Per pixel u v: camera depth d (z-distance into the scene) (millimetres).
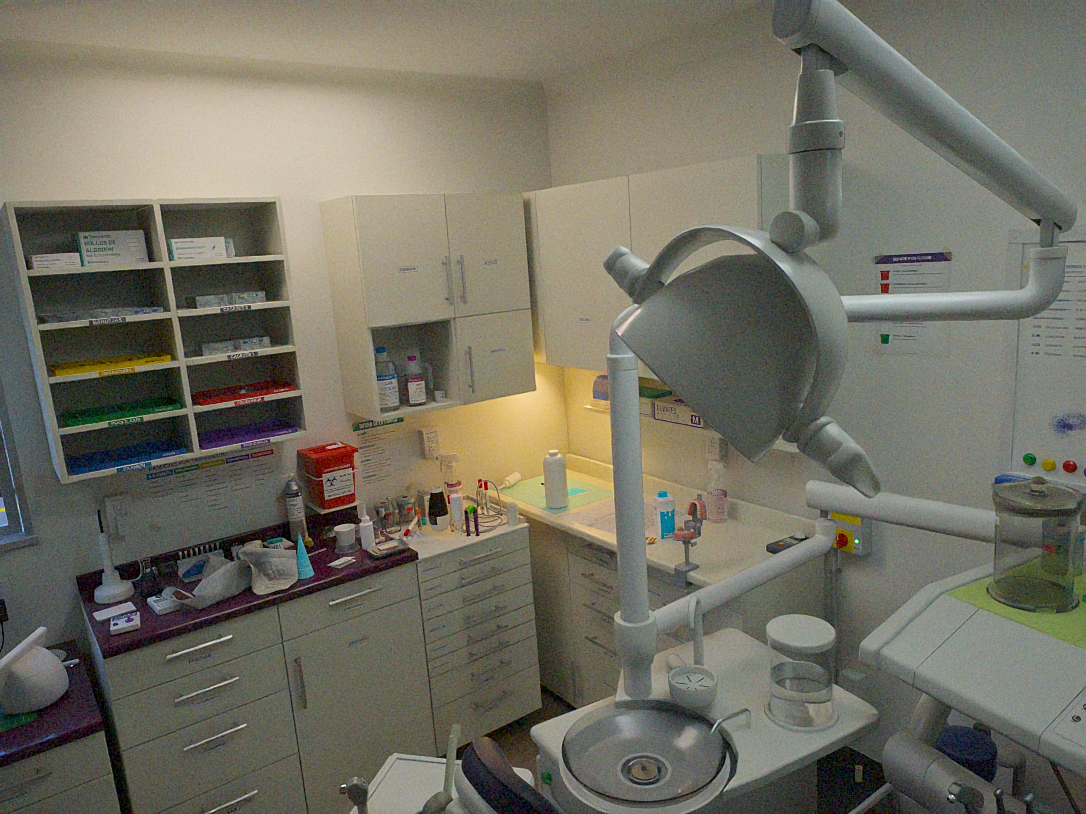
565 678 3151
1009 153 1044
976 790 1366
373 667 2558
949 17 1957
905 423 2239
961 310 1272
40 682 2049
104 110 2348
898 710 2423
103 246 2224
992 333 2006
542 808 787
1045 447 1942
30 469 2349
